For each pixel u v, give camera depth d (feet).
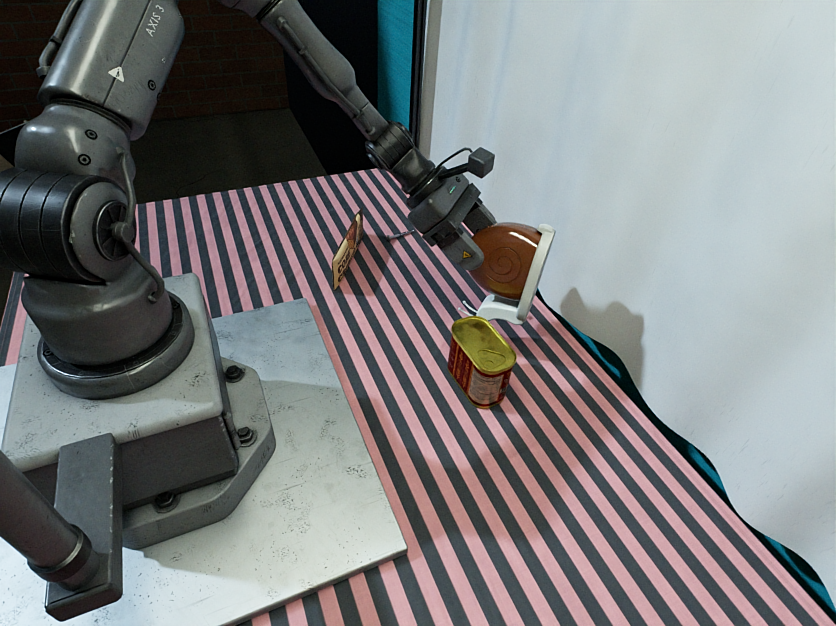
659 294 2.187
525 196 2.939
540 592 1.694
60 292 1.264
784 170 1.519
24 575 1.611
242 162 9.546
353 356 2.450
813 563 1.790
